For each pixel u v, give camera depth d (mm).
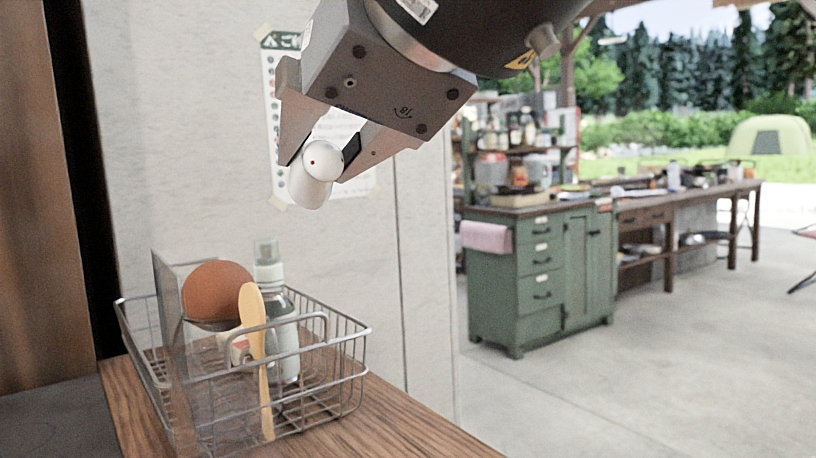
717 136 28118
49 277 631
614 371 2624
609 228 3121
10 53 590
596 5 6500
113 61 775
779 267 4357
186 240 857
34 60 602
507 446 2035
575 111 6919
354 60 232
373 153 302
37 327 629
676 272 4282
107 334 1234
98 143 795
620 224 3394
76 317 651
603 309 3161
